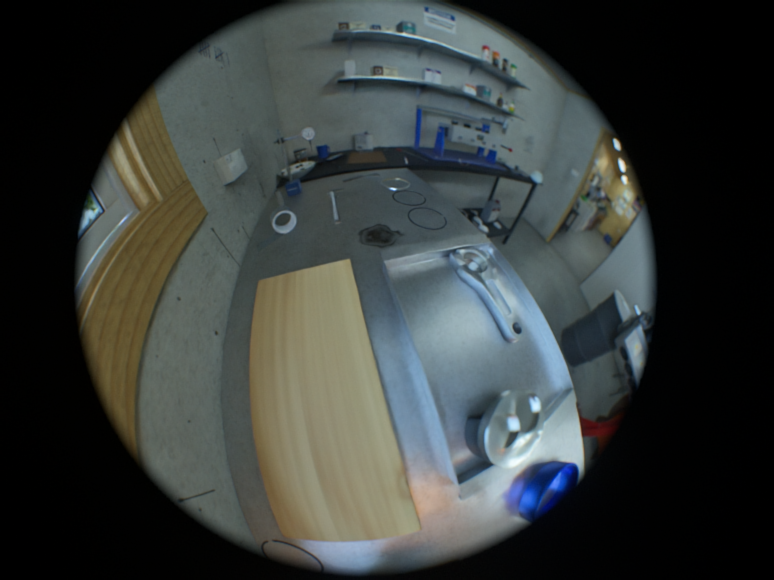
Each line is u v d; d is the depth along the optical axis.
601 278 0.793
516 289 0.294
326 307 0.292
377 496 0.111
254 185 0.502
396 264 0.341
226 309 0.304
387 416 0.186
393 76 0.576
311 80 0.597
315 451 0.156
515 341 0.230
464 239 0.355
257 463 0.137
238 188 0.392
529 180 0.901
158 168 0.095
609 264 0.645
